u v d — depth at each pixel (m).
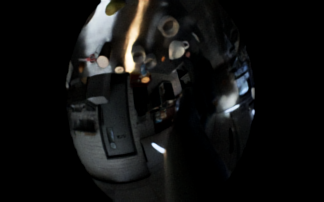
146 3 0.113
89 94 0.550
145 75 0.482
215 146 1.107
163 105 3.368
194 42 0.370
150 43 0.342
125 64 0.421
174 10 0.161
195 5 0.342
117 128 1.247
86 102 0.505
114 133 1.156
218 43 1.056
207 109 0.069
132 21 0.175
